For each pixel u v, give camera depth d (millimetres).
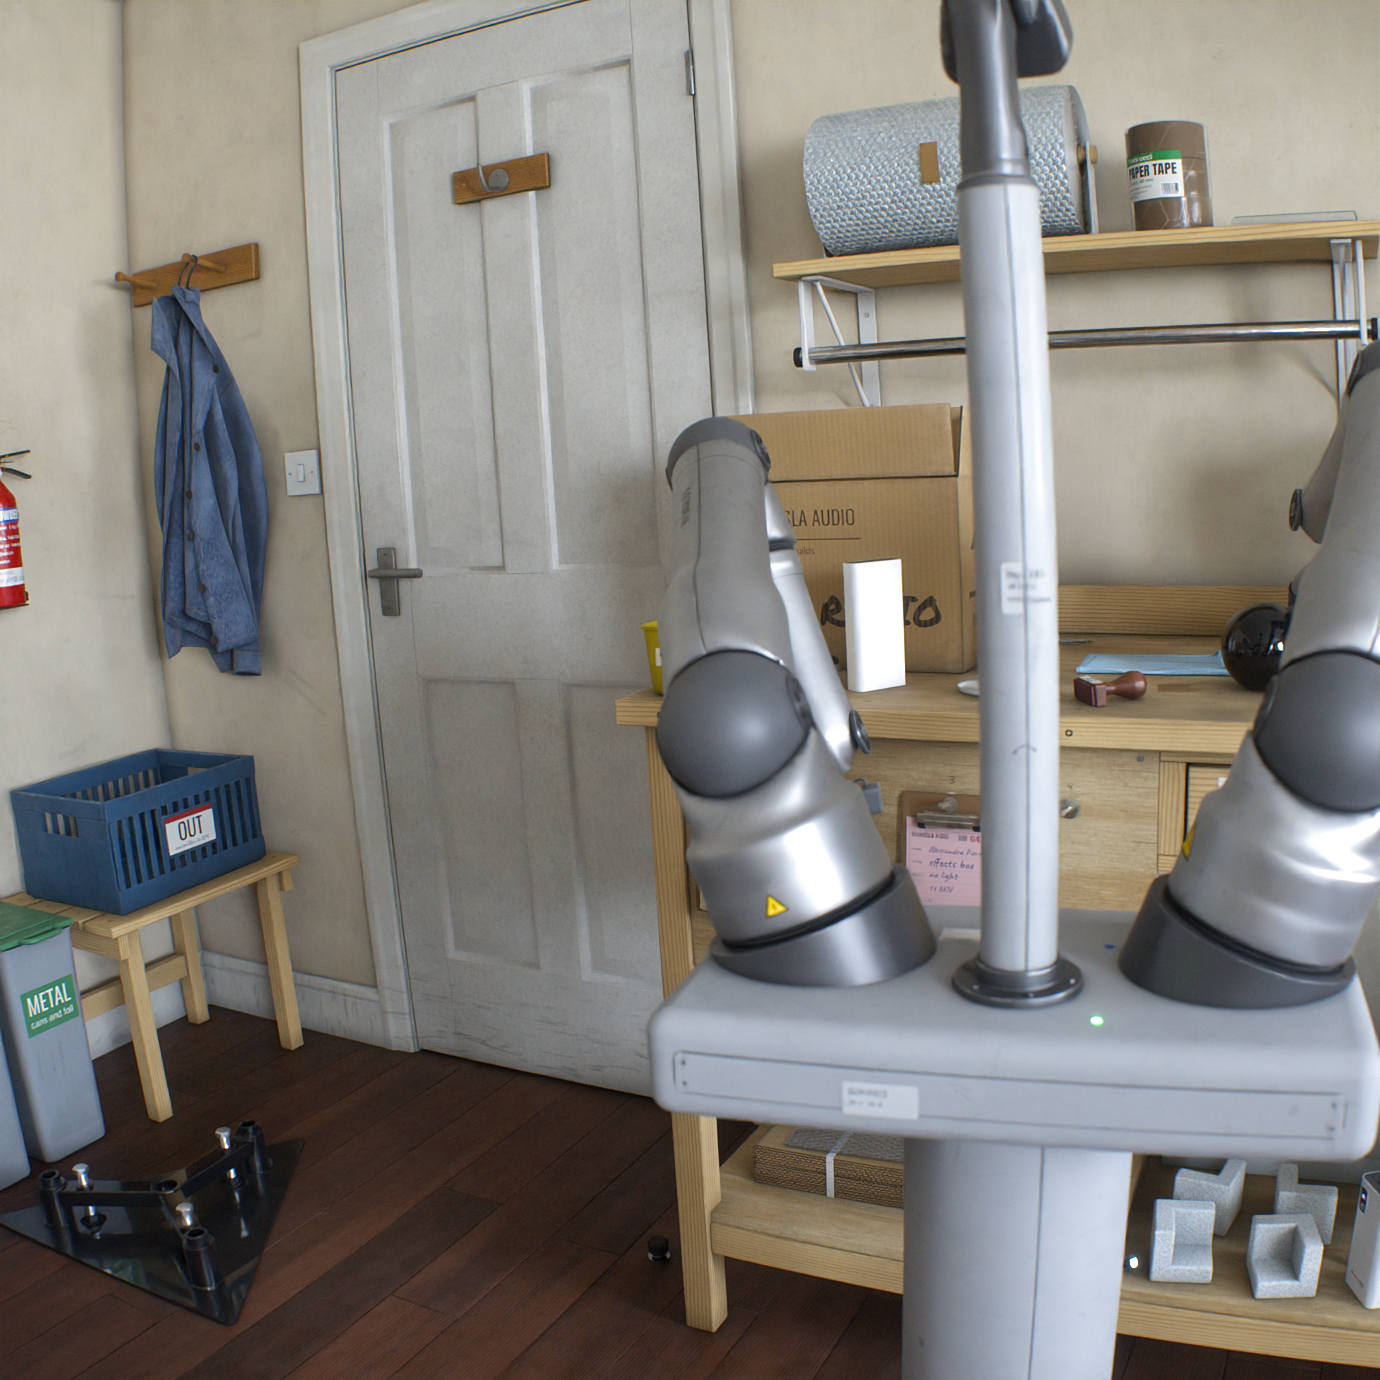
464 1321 1779
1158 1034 792
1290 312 1687
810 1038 851
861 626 1523
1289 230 1463
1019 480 808
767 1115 870
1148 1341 1611
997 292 790
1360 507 891
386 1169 2223
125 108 2649
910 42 1859
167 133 2598
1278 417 1723
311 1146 2309
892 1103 834
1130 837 1352
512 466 2331
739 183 2024
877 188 1703
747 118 2005
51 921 2254
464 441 2374
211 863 2548
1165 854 1337
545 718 2395
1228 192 1693
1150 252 1606
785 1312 1768
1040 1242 868
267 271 2524
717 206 2045
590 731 2358
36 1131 2211
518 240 2242
